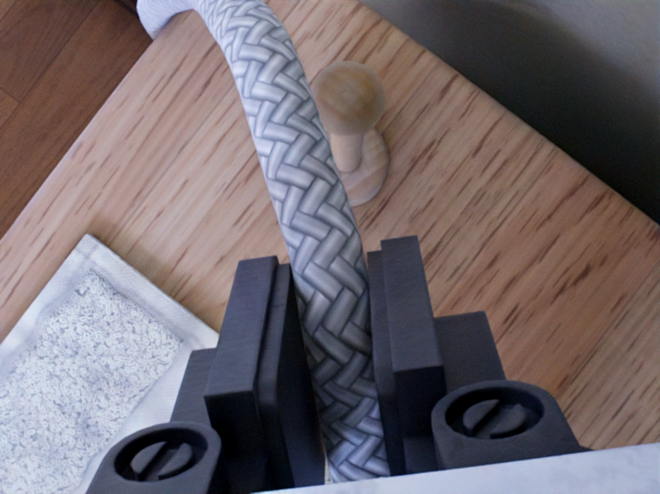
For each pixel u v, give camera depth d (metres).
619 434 0.257
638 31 0.249
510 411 0.092
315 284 0.125
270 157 0.132
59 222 0.262
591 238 0.258
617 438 0.257
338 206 0.128
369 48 0.260
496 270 0.258
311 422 0.128
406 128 0.260
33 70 1.134
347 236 0.127
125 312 0.257
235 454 0.101
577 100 0.338
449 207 0.259
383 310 0.113
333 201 0.128
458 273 0.259
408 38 0.261
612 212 0.257
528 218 0.258
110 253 0.257
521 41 0.322
